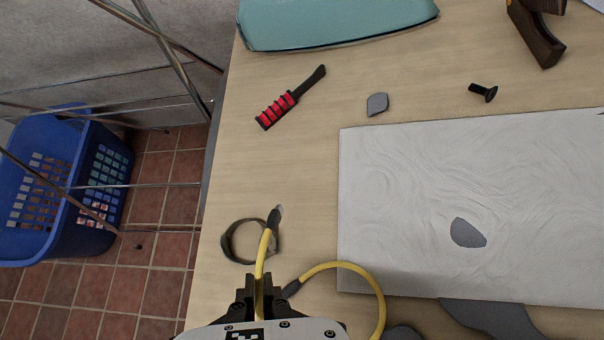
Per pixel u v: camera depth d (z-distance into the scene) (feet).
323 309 1.081
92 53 2.924
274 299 0.705
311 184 1.263
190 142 4.090
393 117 1.267
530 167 1.037
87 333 3.505
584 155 1.005
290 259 1.177
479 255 0.986
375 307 1.037
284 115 1.425
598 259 0.898
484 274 0.962
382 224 1.103
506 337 0.896
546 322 0.899
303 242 1.186
